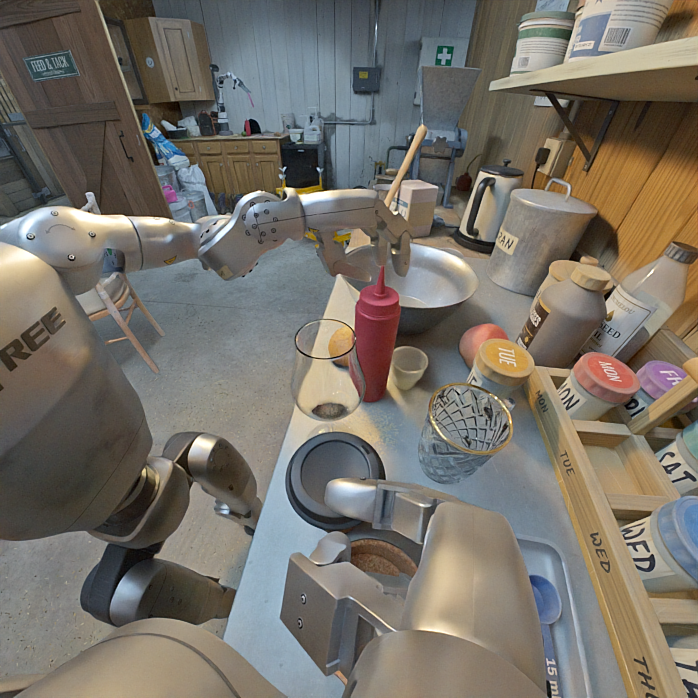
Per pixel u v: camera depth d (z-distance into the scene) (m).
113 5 2.314
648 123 0.450
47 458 0.218
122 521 0.359
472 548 0.087
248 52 2.999
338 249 0.318
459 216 1.067
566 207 0.507
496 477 0.331
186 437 0.522
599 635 0.219
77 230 0.248
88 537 0.948
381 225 0.308
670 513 0.210
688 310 0.378
